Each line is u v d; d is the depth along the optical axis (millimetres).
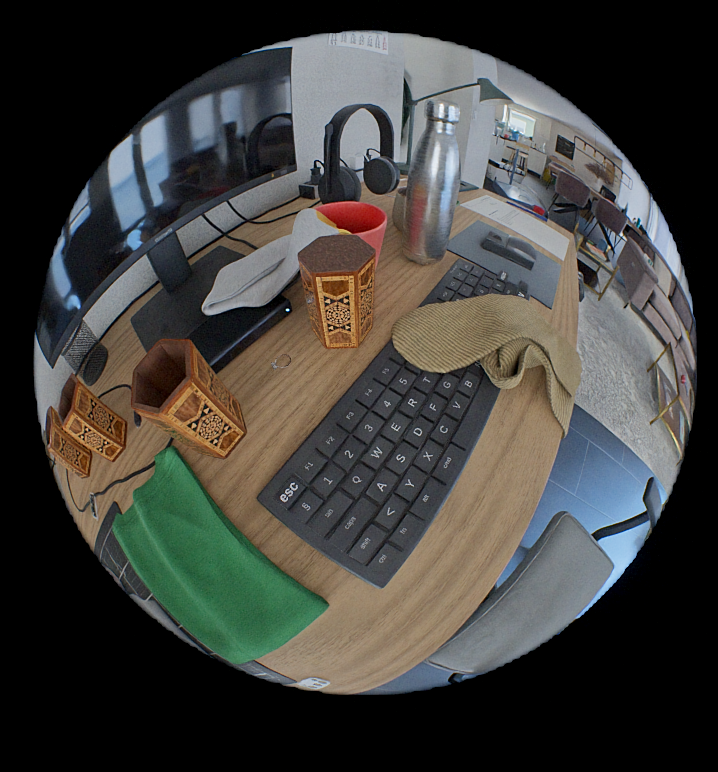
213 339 270
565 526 361
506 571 635
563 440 923
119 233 181
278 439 233
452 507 198
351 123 563
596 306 1462
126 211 172
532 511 187
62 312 133
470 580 156
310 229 258
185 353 159
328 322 257
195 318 307
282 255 375
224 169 266
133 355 286
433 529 188
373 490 193
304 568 166
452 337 275
